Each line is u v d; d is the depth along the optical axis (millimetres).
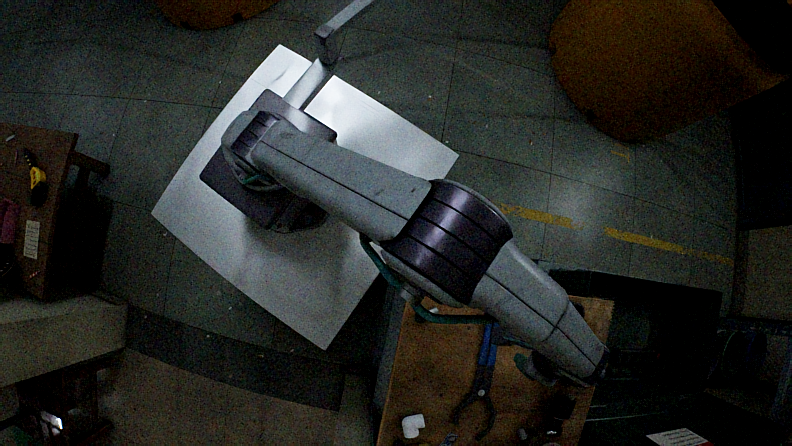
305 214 708
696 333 989
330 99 799
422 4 1654
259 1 1496
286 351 1394
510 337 429
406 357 608
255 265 739
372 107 805
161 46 1515
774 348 1162
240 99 782
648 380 1073
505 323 210
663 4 856
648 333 1119
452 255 183
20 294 836
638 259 1579
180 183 745
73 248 1229
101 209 1386
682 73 990
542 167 1589
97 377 1271
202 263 1408
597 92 1450
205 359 1354
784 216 1282
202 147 760
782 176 1333
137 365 1311
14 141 903
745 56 728
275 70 798
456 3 1673
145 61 1497
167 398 1306
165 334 1349
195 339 1361
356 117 798
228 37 1548
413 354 610
